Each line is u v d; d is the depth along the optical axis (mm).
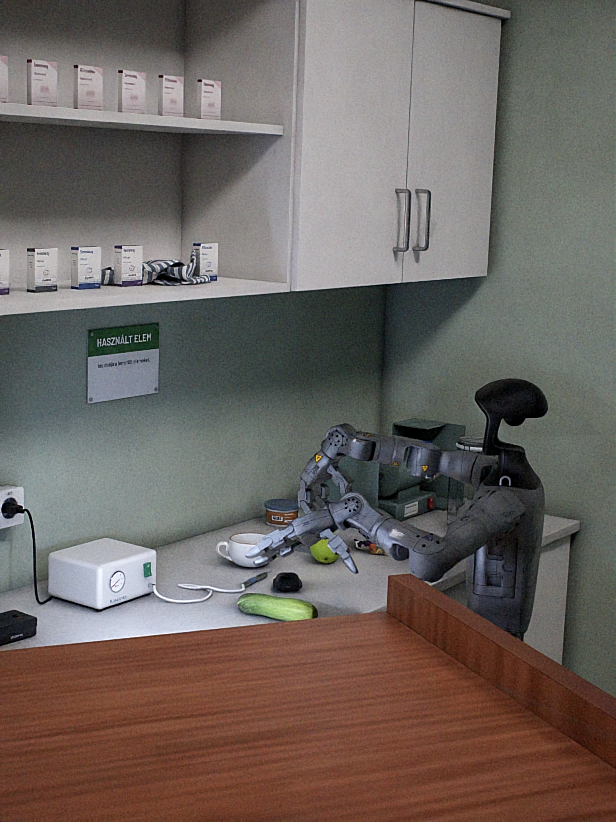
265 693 1109
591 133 3215
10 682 1114
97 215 2686
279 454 3301
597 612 3353
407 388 3598
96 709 1064
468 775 970
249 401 3177
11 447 2593
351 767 976
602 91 3187
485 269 3373
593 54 3189
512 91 3321
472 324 3461
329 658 1195
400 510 3250
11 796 913
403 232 3043
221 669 1159
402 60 2951
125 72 2462
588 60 3198
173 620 2490
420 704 1097
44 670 1143
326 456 2858
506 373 3421
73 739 1007
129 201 2754
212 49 2785
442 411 3543
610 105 3180
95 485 2793
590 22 3184
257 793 930
